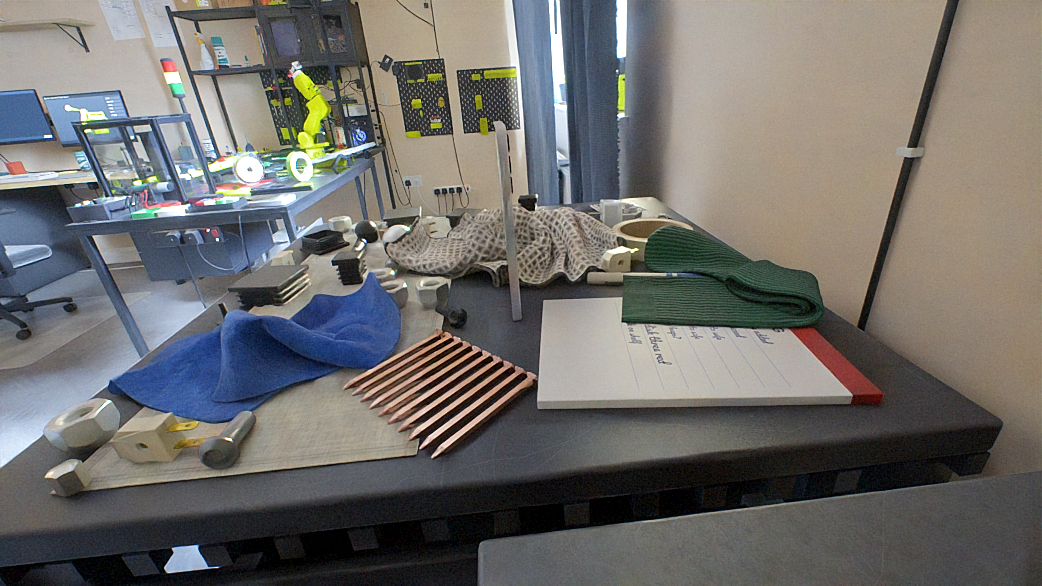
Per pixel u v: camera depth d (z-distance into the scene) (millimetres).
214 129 3233
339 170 2182
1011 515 178
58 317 2632
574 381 297
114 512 231
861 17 403
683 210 838
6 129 2866
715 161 698
